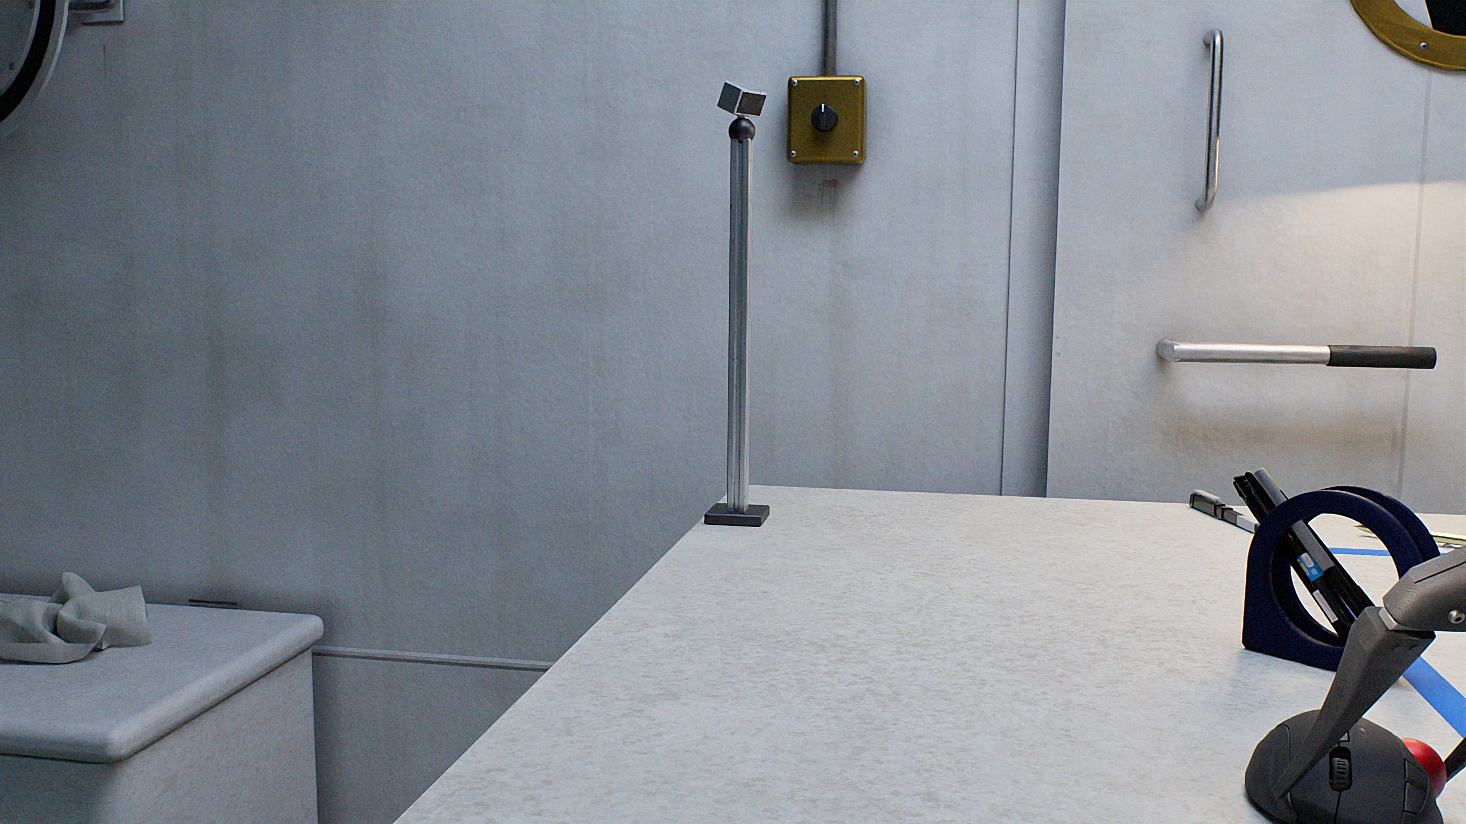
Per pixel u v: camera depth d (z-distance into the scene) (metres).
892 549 1.239
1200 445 1.625
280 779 1.783
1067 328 1.636
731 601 1.050
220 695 1.608
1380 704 0.819
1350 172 1.555
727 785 0.688
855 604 1.045
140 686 1.553
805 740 0.753
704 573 1.140
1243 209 1.582
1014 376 1.697
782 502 1.466
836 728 0.772
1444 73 1.523
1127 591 1.092
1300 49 1.548
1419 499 1.586
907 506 1.450
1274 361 1.540
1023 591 1.090
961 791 0.683
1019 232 1.673
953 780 0.697
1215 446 1.622
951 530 1.327
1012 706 0.812
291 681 1.807
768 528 1.328
